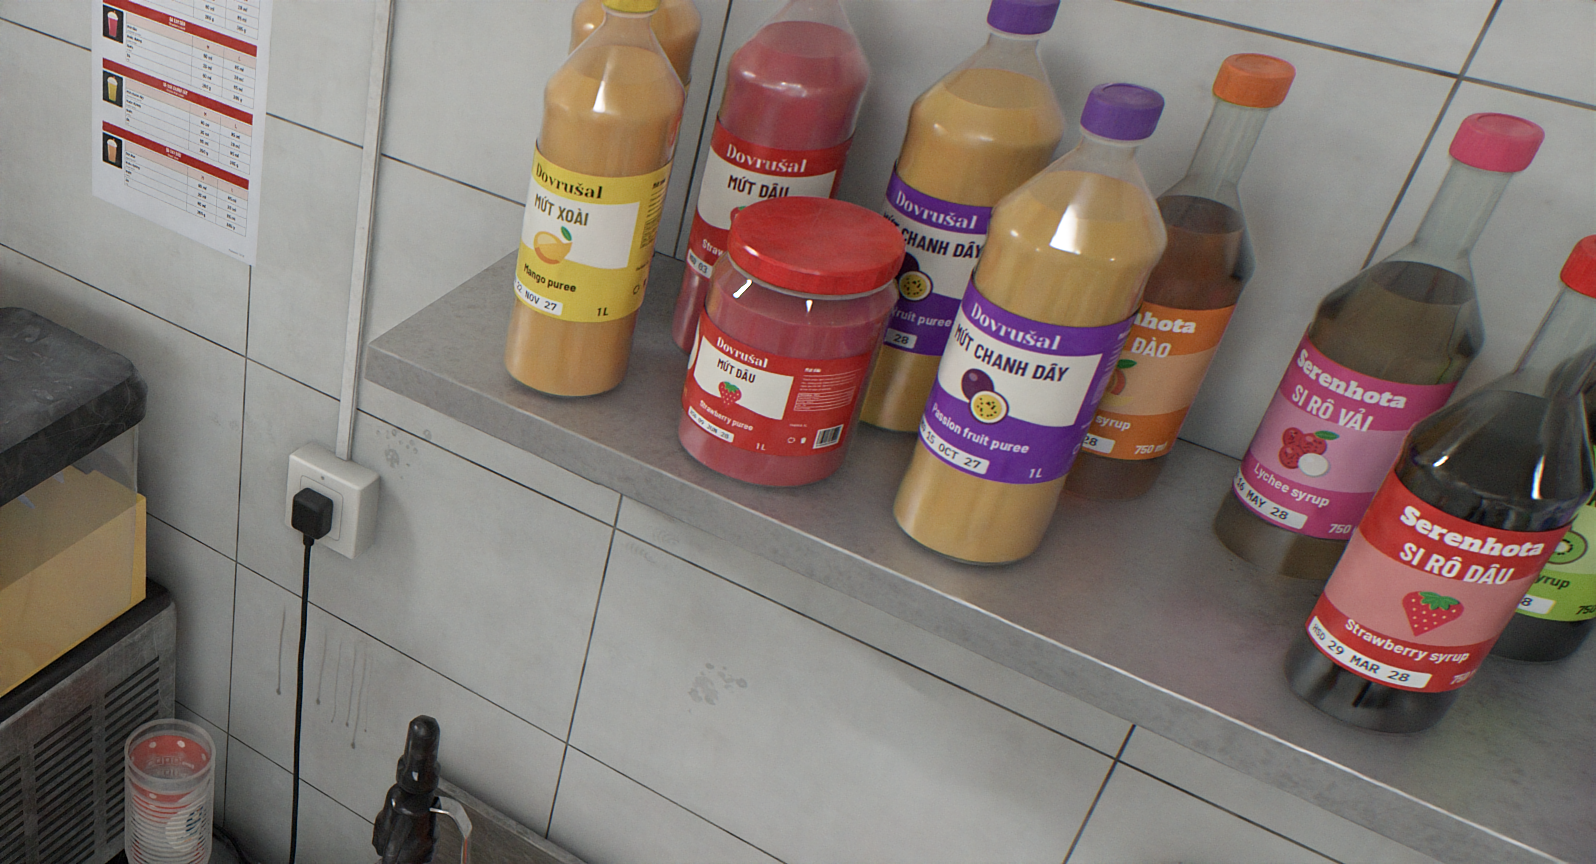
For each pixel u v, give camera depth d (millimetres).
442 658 1698
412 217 1468
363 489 1629
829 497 1079
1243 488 1001
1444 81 928
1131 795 1249
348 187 1503
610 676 1553
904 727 1359
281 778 1985
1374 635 877
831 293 1000
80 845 1963
